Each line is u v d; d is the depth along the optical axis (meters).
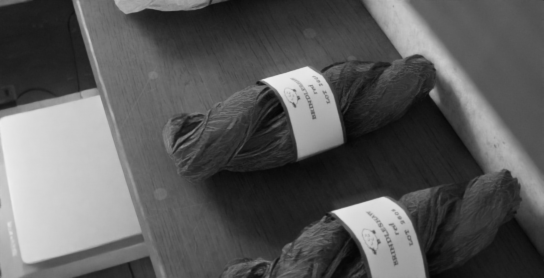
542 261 0.444
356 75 0.528
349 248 0.415
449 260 0.417
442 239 0.421
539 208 0.450
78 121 1.158
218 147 0.467
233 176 0.498
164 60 0.586
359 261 0.406
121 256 1.016
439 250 0.420
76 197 1.040
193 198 0.480
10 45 2.601
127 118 0.534
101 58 0.583
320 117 0.491
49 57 2.568
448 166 0.512
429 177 0.503
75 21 2.732
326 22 0.638
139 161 0.503
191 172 0.460
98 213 1.020
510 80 0.088
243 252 0.448
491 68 0.092
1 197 1.058
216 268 0.438
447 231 0.425
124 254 1.015
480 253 0.451
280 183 0.495
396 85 0.521
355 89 0.520
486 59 0.093
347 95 0.510
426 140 0.532
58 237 0.981
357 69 0.534
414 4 0.109
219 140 0.468
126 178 0.512
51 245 0.970
